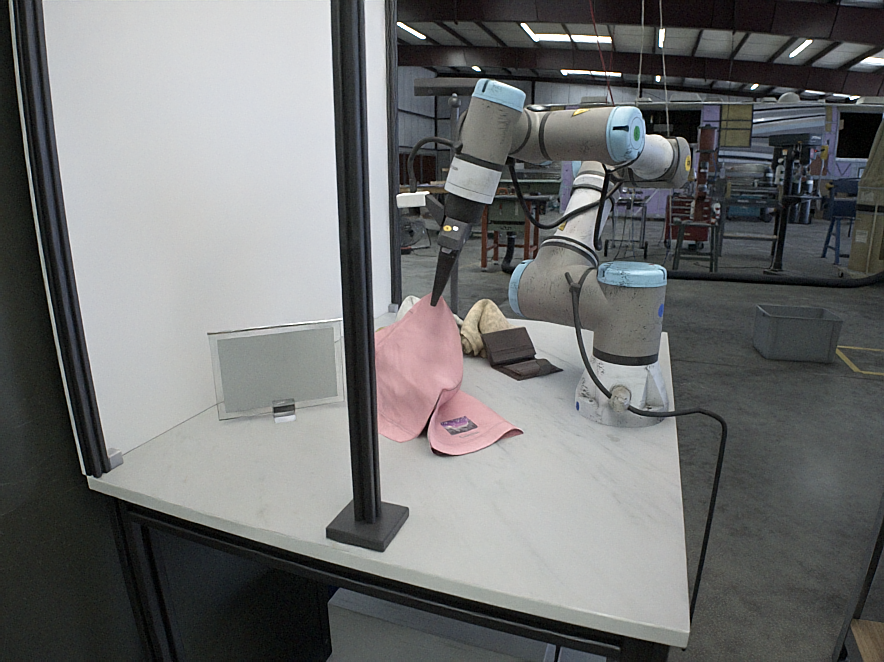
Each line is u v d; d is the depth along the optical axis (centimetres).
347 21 39.7
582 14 1374.2
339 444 68.7
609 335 72.6
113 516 62.2
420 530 51.9
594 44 2027.6
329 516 54.1
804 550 171.3
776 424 262.7
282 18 85.7
